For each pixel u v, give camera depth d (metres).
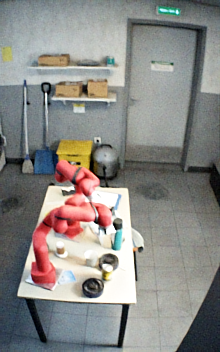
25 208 3.471
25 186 3.885
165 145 4.433
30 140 4.209
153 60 3.790
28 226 3.191
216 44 3.390
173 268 2.726
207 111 3.873
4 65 3.642
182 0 3.126
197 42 3.590
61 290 1.626
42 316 2.194
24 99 3.829
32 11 3.263
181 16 3.240
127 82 3.716
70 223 1.992
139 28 3.572
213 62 3.519
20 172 4.197
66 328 2.109
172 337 2.043
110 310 2.295
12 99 3.892
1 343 1.887
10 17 3.296
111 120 4.010
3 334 1.973
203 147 4.155
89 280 1.655
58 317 2.201
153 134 4.350
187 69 3.824
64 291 1.621
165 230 3.217
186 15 3.227
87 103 3.898
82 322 2.174
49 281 1.660
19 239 2.999
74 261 1.838
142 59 3.791
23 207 3.486
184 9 3.187
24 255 2.803
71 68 3.351
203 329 0.436
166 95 4.035
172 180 4.143
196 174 4.310
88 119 4.015
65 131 4.119
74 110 3.954
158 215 3.449
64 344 1.969
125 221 2.209
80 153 3.811
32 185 3.914
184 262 2.794
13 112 3.992
